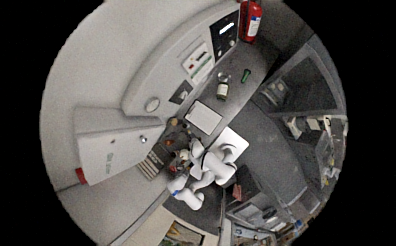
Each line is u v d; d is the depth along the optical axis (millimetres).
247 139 1568
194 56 327
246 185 1053
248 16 204
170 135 847
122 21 80
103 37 79
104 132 189
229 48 475
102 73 163
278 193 1316
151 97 350
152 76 272
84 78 113
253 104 1492
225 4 141
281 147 1345
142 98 311
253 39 407
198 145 546
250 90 727
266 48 594
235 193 948
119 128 251
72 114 122
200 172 1026
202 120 869
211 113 842
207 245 336
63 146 98
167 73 317
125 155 350
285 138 1273
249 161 1570
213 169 443
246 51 681
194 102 879
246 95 743
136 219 340
